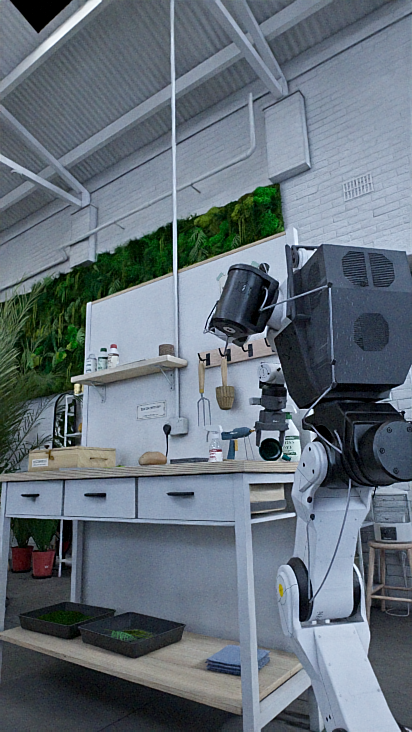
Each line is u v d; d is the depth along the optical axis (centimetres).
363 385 94.8
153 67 457.0
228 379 209.5
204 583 197.7
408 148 347.7
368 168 364.5
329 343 91.8
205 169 472.2
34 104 512.8
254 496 154.5
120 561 228.3
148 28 426.5
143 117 484.2
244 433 178.8
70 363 527.4
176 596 204.9
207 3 330.2
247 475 143.0
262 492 159.2
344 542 105.9
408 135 349.5
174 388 227.7
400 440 83.4
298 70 421.2
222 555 194.9
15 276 661.2
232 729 157.6
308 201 392.2
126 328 256.6
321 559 105.3
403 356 95.3
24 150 568.4
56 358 541.1
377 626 263.7
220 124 471.2
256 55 376.7
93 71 470.4
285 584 108.3
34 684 197.8
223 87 461.7
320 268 95.5
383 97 367.8
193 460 155.2
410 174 343.3
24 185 605.9
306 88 414.7
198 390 218.6
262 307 104.7
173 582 207.3
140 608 215.6
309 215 389.0
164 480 159.4
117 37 438.5
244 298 104.0
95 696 185.3
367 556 313.2
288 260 102.7
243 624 131.8
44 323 577.7
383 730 88.2
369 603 270.8
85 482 183.1
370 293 94.1
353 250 96.1
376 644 235.0
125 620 203.1
